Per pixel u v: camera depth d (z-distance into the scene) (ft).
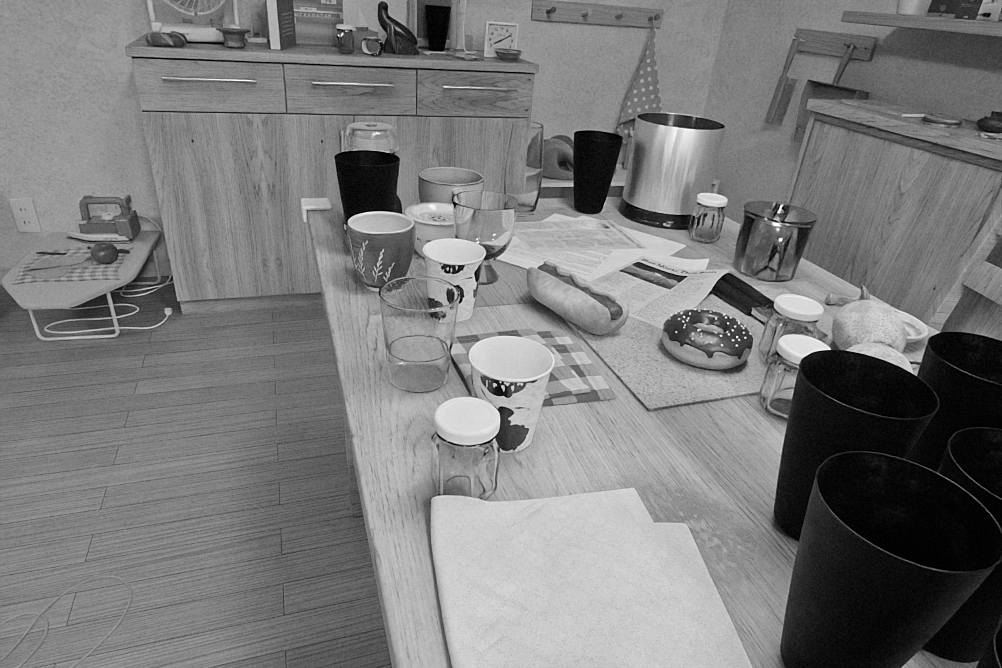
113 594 4.011
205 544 4.407
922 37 6.140
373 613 4.029
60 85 6.829
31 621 3.809
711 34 8.826
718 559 1.596
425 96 6.751
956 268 4.755
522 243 3.445
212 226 6.715
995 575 1.217
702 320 2.510
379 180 2.899
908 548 1.270
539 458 1.891
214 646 3.756
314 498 4.868
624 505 1.725
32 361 6.197
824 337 2.627
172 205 6.496
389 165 2.895
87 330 6.747
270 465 5.153
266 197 6.743
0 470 4.883
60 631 3.767
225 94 6.167
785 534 1.692
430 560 1.529
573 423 2.057
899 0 5.745
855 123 5.883
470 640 1.318
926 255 5.362
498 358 1.961
